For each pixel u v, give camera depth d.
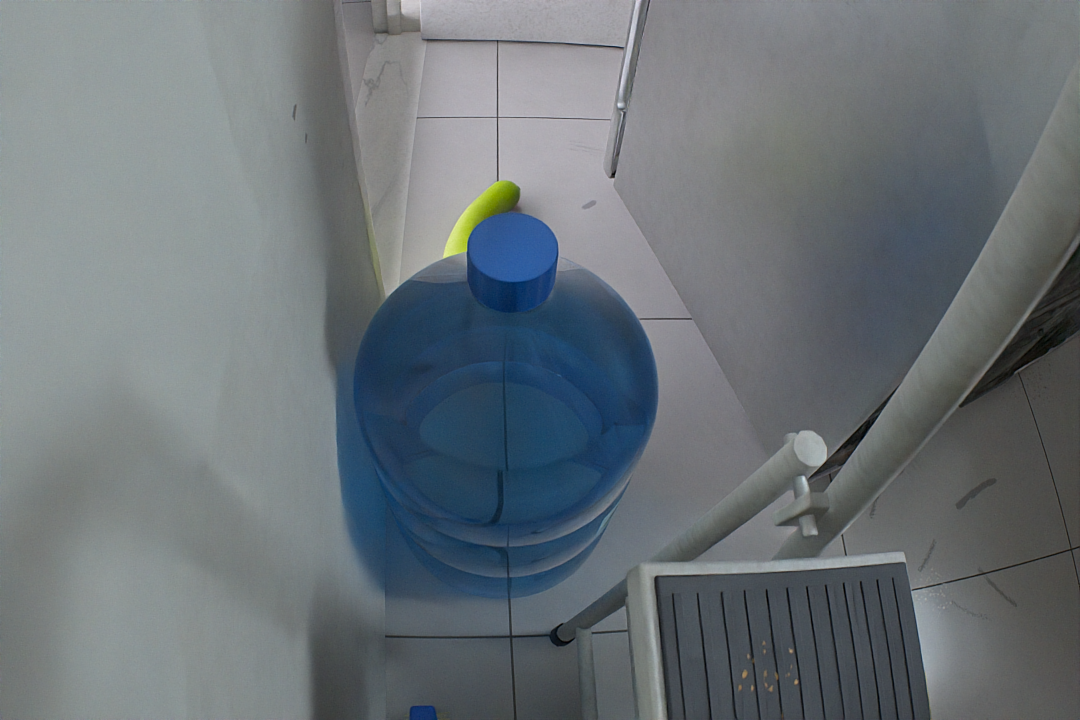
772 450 0.884
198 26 0.251
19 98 0.134
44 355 0.157
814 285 0.710
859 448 0.270
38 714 0.125
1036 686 0.757
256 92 0.341
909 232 0.553
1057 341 1.017
